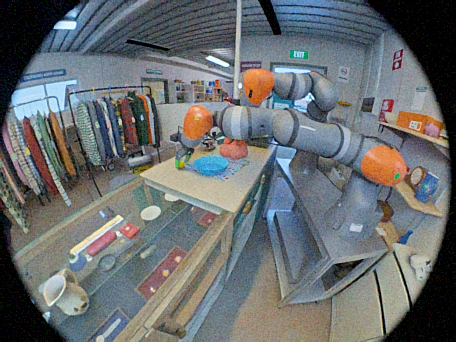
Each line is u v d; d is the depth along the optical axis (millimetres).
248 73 520
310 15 1125
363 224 484
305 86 542
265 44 2124
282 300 809
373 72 1255
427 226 436
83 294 199
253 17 1472
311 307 827
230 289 1013
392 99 924
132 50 2663
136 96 1565
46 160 852
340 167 2381
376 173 370
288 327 725
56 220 1378
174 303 285
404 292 291
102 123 1229
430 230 405
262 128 537
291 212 1476
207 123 583
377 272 520
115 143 1484
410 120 529
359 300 548
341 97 1977
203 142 1071
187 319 401
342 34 1278
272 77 497
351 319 516
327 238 547
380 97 1155
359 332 398
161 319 243
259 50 2228
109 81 2781
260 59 2309
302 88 545
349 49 1520
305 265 941
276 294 960
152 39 2221
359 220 486
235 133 540
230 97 8958
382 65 1015
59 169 939
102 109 1215
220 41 2543
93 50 2058
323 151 448
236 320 800
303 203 768
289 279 915
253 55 2323
